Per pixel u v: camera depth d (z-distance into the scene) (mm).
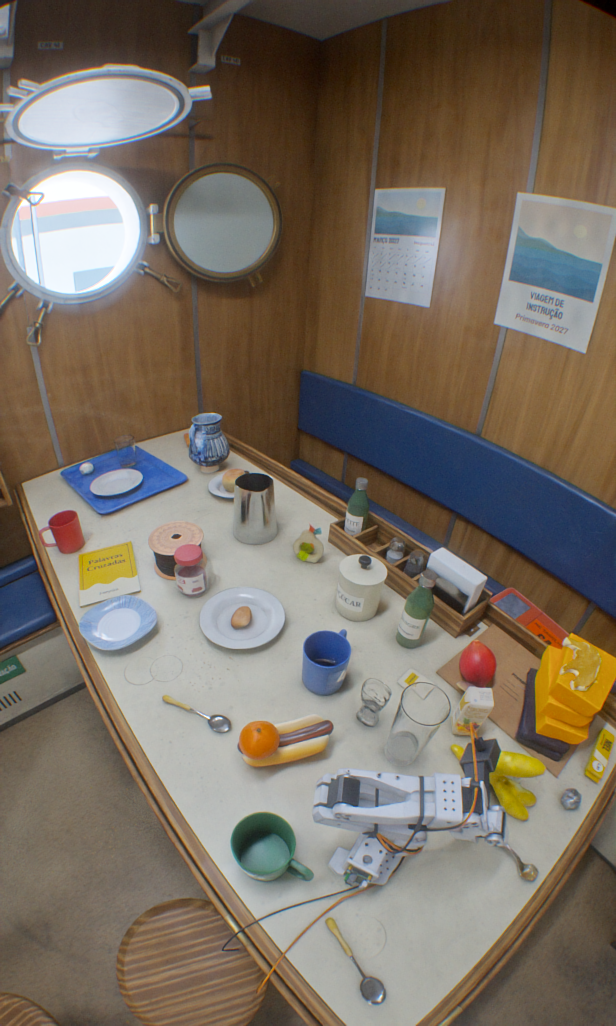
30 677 1329
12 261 798
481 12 336
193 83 662
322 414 1739
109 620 808
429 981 403
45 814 1187
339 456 1849
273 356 1620
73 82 338
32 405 1148
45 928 923
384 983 404
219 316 1360
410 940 444
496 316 988
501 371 1077
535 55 374
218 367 1505
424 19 436
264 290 1387
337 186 1089
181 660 765
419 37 499
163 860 1134
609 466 949
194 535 917
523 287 875
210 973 607
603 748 629
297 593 906
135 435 1473
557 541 1148
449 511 1502
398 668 773
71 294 979
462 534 1500
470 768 468
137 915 1002
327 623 848
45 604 1265
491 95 542
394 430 1476
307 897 488
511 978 872
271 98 808
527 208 720
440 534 1588
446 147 747
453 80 567
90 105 441
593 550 1058
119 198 894
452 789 395
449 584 814
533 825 554
